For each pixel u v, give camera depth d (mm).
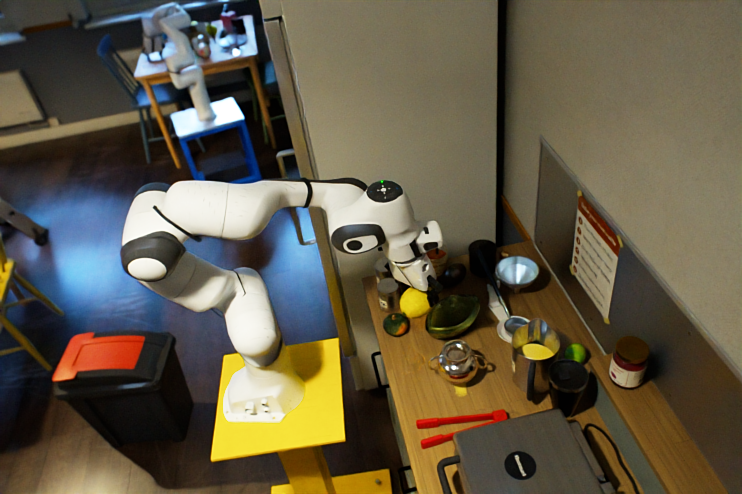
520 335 1543
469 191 2088
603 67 1299
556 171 1667
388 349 1710
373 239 1216
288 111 1773
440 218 2138
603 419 1456
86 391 2313
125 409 2451
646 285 1315
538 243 1941
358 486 2347
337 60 1705
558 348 1490
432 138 1926
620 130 1287
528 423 1345
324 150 1877
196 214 1119
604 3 1239
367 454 2461
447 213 2130
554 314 1738
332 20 1633
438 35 1717
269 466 2471
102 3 4589
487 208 2151
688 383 1233
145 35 3719
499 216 2322
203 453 2554
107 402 2412
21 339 2883
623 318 1460
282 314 3129
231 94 5061
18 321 3325
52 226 4002
